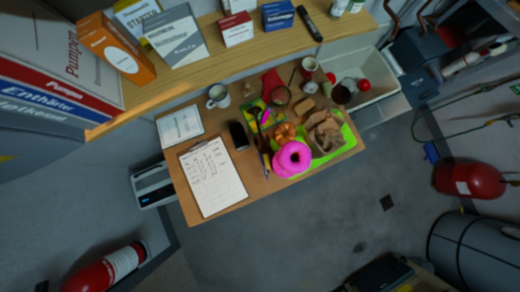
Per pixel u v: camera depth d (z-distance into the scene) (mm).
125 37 267
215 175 691
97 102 279
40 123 330
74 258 578
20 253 468
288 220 1480
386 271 1155
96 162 872
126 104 353
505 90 930
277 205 1505
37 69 173
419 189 1525
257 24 396
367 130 1646
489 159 1133
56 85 200
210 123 739
